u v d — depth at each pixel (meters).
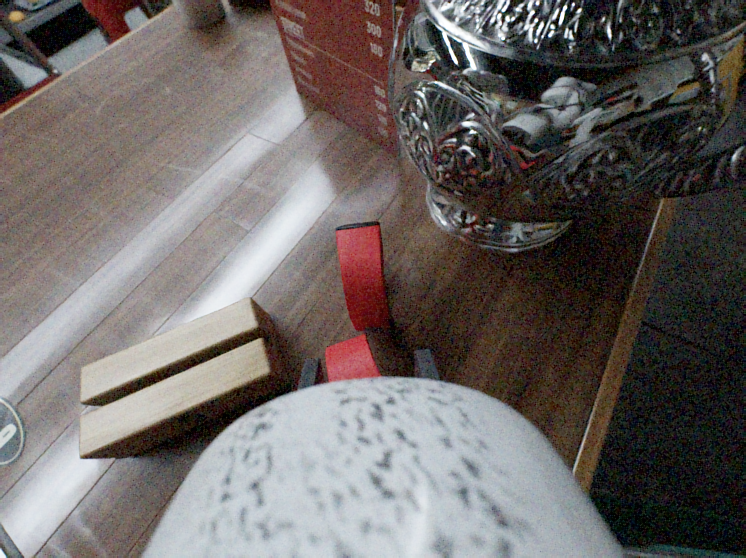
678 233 1.029
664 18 0.098
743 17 0.102
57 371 0.209
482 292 0.205
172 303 0.224
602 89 0.104
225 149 0.296
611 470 0.760
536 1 0.105
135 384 0.172
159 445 0.181
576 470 0.157
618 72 0.101
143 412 0.161
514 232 0.205
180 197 0.273
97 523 0.167
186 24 0.415
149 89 0.358
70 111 0.353
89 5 1.295
